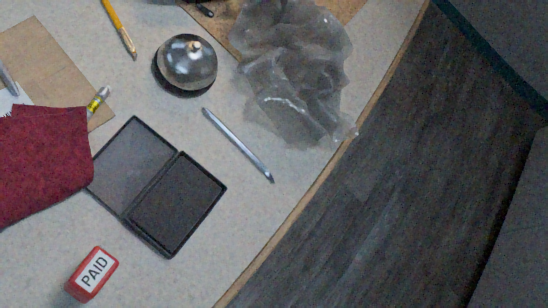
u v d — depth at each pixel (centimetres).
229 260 54.0
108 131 59.7
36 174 54.4
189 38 59.8
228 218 55.9
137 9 66.8
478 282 136.7
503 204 150.9
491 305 114.1
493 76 176.0
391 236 146.4
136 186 56.8
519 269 113.9
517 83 170.3
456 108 167.7
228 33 65.5
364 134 161.2
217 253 54.3
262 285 140.6
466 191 153.1
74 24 65.5
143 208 54.7
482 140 162.3
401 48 66.7
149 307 51.9
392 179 154.7
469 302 125.0
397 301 137.3
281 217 56.0
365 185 153.6
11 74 61.8
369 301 137.8
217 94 62.1
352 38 66.8
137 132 59.4
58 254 53.9
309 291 139.7
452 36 183.0
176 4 67.4
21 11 66.0
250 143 59.6
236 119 60.8
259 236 55.1
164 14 66.6
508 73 171.8
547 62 155.1
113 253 54.1
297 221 148.5
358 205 150.8
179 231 53.8
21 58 62.7
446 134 162.6
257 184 57.6
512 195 151.4
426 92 169.8
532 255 113.2
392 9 69.8
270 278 141.4
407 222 148.4
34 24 64.7
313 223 148.3
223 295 52.6
